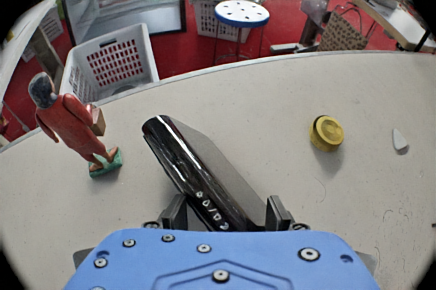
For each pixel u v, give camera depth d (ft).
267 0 6.448
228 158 0.798
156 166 0.772
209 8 4.371
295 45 4.860
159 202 0.713
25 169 0.721
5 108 3.969
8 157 0.739
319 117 0.868
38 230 0.607
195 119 0.870
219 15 3.053
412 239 0.634
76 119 0.475
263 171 0.780
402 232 0.656
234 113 0.890
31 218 0.624
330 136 0.807
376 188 0.756
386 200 0.730
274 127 0.868
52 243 0.595
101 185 0.725
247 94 0.940
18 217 0.612
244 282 0.168
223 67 1.017
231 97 0.928
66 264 0.567
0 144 1.446
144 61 3.972
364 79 1.068
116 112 0.876
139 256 0.197
